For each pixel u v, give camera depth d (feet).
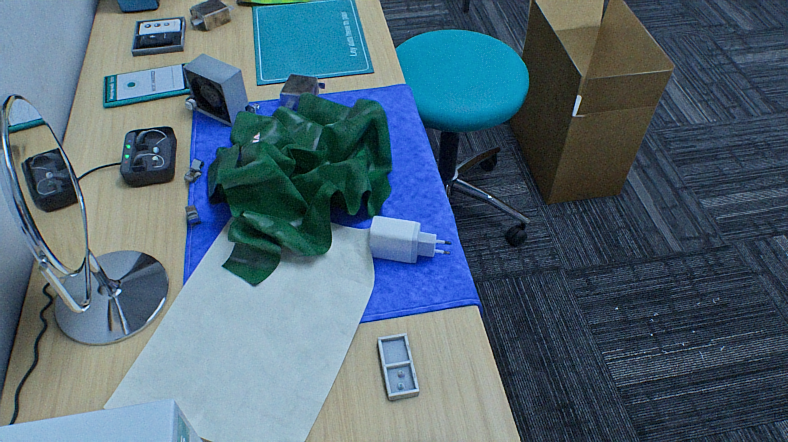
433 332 2.206
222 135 2.872
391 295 2.295
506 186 6.075
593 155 5.484
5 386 2.059
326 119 2.871
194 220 2.468
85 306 1.873
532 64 5.786
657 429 4.475
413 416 2.002
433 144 6.469
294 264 2.384
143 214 2.565
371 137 2.692
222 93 2.770
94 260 2.111
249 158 2.347
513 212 5.405
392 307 2.261
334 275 2.351
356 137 2.616
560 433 4.453
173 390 2.039
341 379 2.085
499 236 5.657
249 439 1.891
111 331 2.170
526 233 5.502
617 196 5.997
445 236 2.471
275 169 2.335
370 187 2.380
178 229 2.513
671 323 5.062
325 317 2.228
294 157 2.555
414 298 2.287
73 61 3.190
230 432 1.897
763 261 5.487
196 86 2.902
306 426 1.975
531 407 4.581
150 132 2.803
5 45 2.463
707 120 6.757
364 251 2.406
